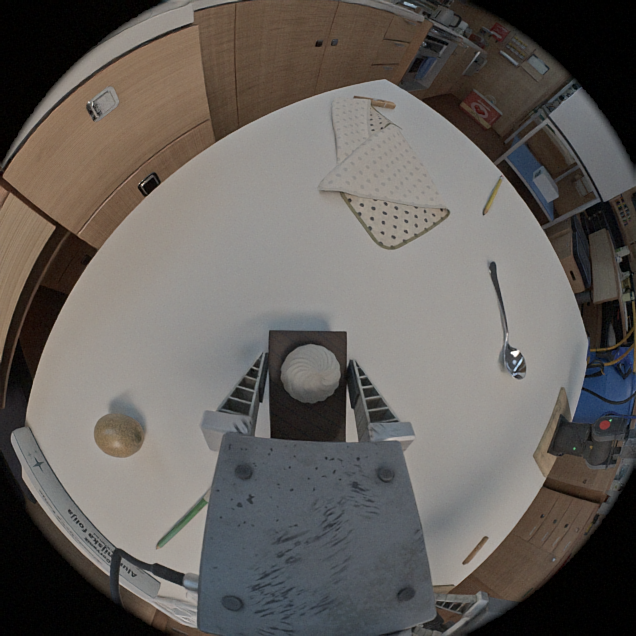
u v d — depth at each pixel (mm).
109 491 134
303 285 203
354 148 227
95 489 128
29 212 80
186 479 161
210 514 53
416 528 54
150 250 183
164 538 133
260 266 199
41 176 70
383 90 277
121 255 176
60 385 140
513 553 585
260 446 82
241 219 201
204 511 157
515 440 227
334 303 205
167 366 174
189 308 184
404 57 601
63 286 380
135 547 119
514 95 967
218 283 191
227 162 207
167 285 183
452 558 186
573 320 299
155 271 182
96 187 160
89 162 124
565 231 1108
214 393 179
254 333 191
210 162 204
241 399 129
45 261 167
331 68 532
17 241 79
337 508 63
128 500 138
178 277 185
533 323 257
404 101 281
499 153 1476
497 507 211
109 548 93
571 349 286
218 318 187
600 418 146
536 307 263
